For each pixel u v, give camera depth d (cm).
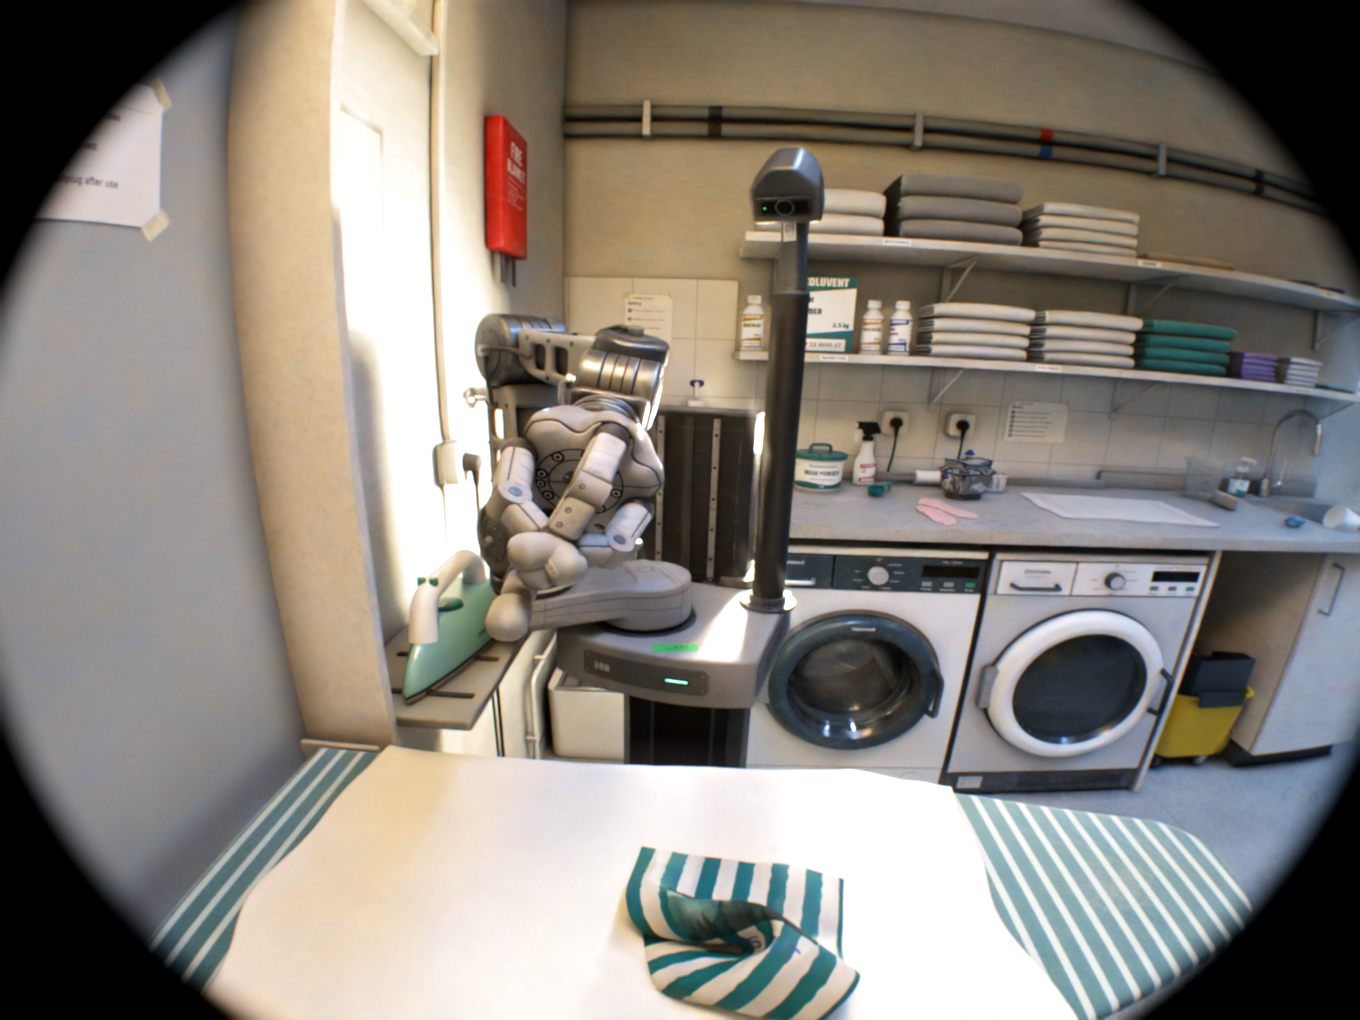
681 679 82.5
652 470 41.8
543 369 70.8
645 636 87.7
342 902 45.1
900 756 170.9
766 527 95.0
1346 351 189.6
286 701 65.2
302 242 53.0
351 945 41.2
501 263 126.9
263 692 61.3
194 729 51.2
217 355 53.1
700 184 185.0
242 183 51.4
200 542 52.4
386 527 89.6
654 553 111.7
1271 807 158.7
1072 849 52.5
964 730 167.8
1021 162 179.0
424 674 76.4
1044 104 173.3
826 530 148.3
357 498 60.6
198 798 51.0
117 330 41.8
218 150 49.2
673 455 105.4
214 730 53.8
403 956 40.9
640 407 49.2
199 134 46.4
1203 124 170.9
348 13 65.4
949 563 153.0
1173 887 46.6
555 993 39.0
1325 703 166.4
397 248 87.3
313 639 65.0
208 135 47.6
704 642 86.7
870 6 167.0
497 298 132.8
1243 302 187.7
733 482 103.2
